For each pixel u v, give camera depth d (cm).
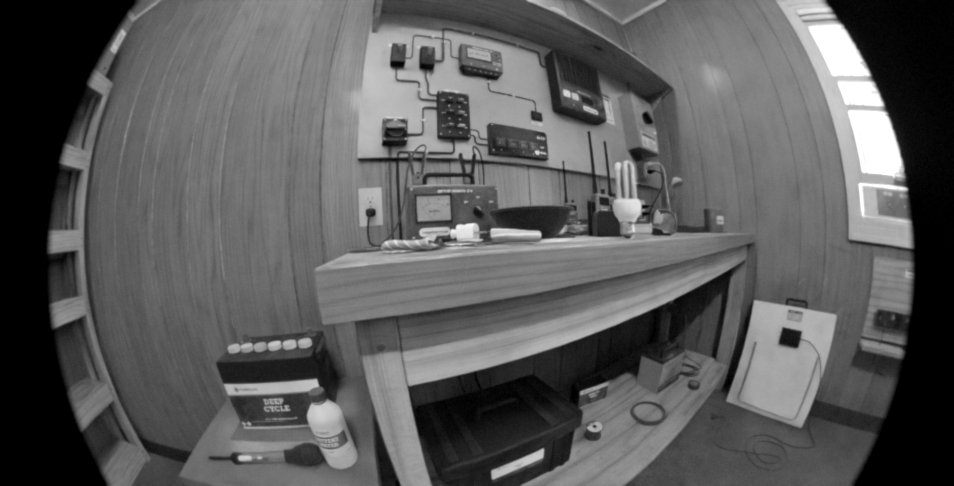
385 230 72.6
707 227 84.2
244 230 54.5
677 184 109.1
